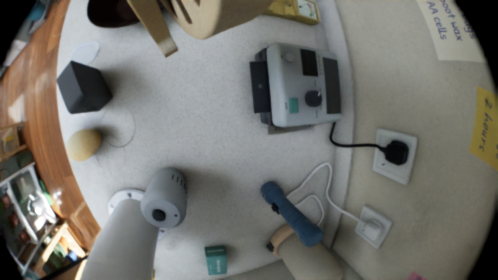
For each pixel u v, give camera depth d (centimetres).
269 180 30.6
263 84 22.6
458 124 6.9
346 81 25.9
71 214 83.4
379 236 21.6
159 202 16.5
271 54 19.0
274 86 20.4
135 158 22.2
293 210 22.2
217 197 28.3
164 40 8.0
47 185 67.4
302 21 23.1
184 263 30.5
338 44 24.0
